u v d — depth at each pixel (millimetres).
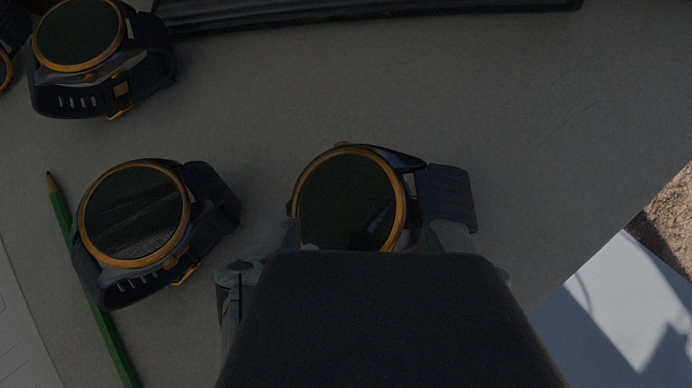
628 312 862
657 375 829
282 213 236
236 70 256
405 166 166
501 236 220
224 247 236
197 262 230
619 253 887
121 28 207
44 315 243
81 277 190
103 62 202
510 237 219
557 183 221
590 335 864
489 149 229
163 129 255
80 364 234
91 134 262
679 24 228
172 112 257
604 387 840
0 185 265
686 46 225
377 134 238
